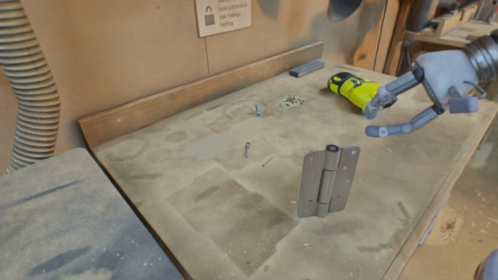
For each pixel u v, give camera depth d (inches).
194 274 15.25
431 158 23.78
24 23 16.74
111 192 16.54
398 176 21.88
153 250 13.23
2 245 13.53
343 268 15.46
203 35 30.43
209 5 29.49
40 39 20.84
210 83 32.67
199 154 24.45
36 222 14.70
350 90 30.79
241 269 15.47
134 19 24.93
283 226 17.91
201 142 25.94
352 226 17.86
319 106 32.25
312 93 35.32
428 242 55.25
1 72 20.03
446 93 14.53
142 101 27.55
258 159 23.89
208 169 22.82
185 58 30.15
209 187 21.03
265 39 37.66
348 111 31.15
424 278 49.16
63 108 23.76
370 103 17.38
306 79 39.41
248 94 35.26
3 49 16.47
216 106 32.49
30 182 17.35
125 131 27.51
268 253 16.29
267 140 26.36
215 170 22.70
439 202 19.53
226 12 31.35
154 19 26.17
